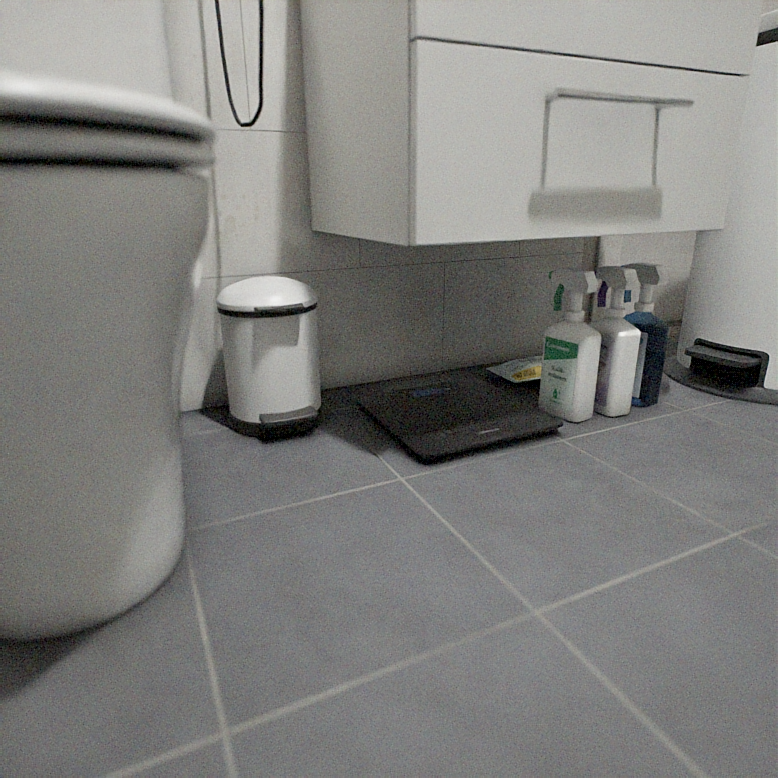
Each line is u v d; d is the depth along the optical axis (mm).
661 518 699
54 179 333
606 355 991
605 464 839
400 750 411
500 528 682
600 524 688
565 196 773
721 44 814
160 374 497
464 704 448
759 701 448
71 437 446
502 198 731
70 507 476
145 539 545
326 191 959
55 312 373
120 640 516
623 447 895
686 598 562
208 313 1028
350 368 1186
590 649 500
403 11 639
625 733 423
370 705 448
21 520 463
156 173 390
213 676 476
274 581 593
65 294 370
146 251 402
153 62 731
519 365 1183
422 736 422
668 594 568
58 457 449
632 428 966
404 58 653
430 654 497
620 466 833
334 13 818
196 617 543
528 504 734
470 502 740
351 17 767
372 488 778
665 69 784
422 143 662
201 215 469
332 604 559
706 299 1158
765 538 657
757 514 706
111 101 325
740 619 534
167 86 753
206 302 1021
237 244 1015
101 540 505
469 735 422
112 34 703
